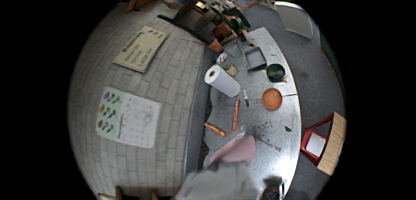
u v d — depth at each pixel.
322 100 0.414
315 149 0.331
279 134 0.336
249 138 0.307
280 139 0.324
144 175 0.407
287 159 0.259
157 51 0.543
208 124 0.712
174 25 0.630
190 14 0.790
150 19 0.423
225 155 0.203
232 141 0.261
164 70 0.594
